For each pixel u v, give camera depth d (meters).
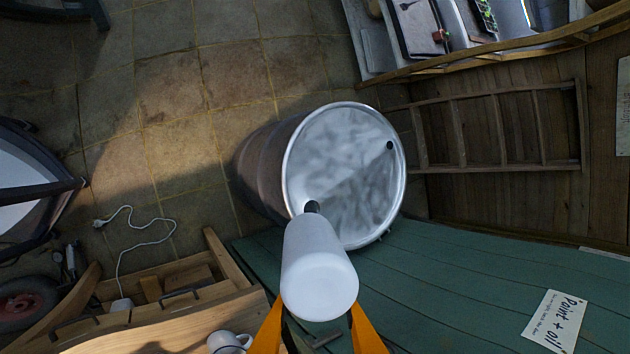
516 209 1.445
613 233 0.899
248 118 1.490
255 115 1.507
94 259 1.103
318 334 0.600
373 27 1.722
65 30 0.966
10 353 0.465
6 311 0.885
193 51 1.331
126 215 1.206
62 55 0.969
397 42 1.412
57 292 0.948
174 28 1.267
